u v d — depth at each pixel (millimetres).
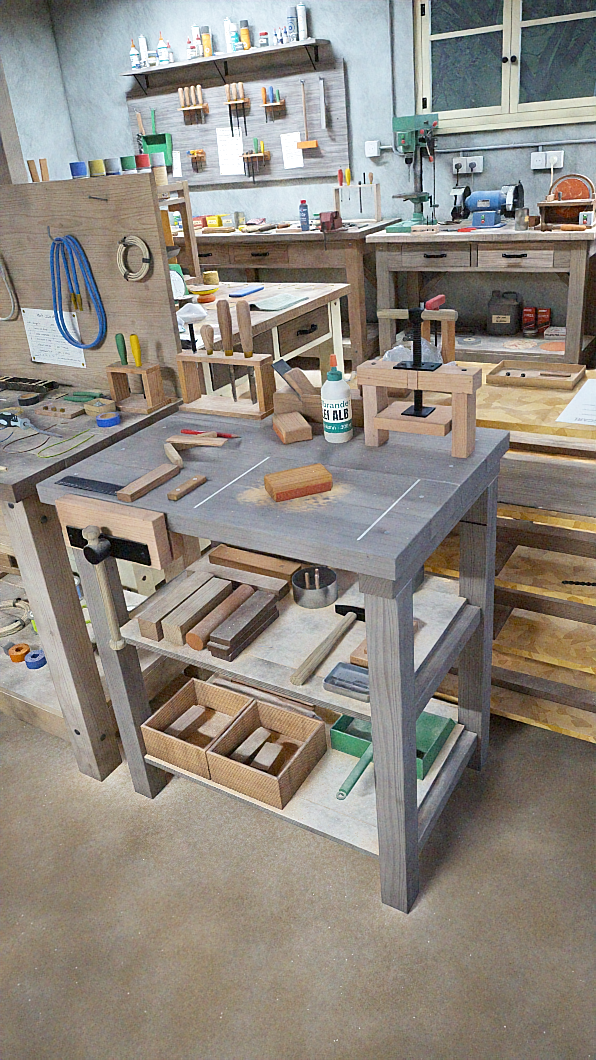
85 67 5652
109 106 5694
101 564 1380
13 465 1608
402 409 1481
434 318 1352
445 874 1624
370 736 1813
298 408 1673
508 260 4181
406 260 4481
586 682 1975
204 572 1758
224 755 1749
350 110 4793
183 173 5585
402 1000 1396
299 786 1694
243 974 1468
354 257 4596
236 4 4866
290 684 1452
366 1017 1375
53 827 1836
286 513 1286
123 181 1723
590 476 1755
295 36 4614
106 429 1762
